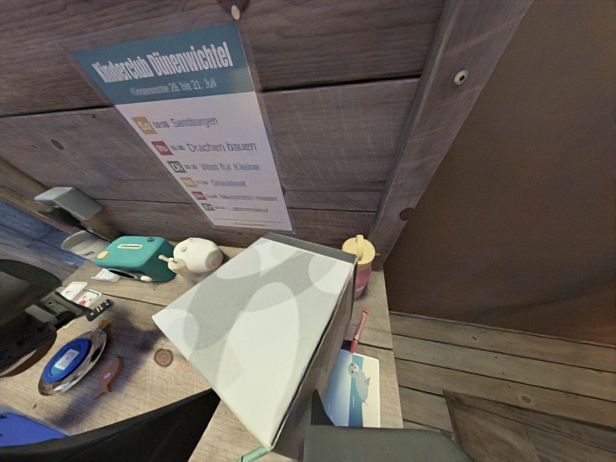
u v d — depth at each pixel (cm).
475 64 11.9
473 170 26.8
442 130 15.3
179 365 31.0
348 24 13.1
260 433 6.3
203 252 37.2
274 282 12.9
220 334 9.8
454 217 34.4
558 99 18.9
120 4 14.4
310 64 15.3
